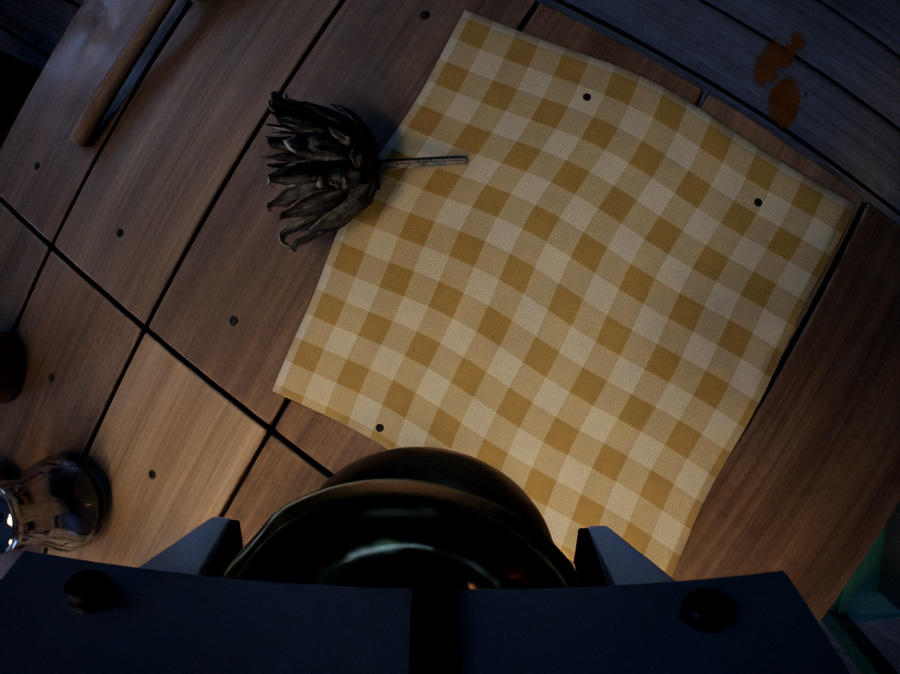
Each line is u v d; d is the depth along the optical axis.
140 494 0.532
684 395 0.436
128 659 0.061
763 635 0.065
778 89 1.097
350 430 0.490
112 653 0.061
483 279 0.470
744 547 0.423
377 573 0.126
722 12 1.130
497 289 0.468
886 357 0.402
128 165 0.544
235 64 0.522
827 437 0.412
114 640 0.063
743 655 0.062
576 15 1.189
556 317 0.458
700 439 0.433
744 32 1.112
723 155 0.433
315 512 0.109
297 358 0.500
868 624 1.027
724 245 0.432
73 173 0.559
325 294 0.496
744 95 1.114
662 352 0.441
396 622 0.070
